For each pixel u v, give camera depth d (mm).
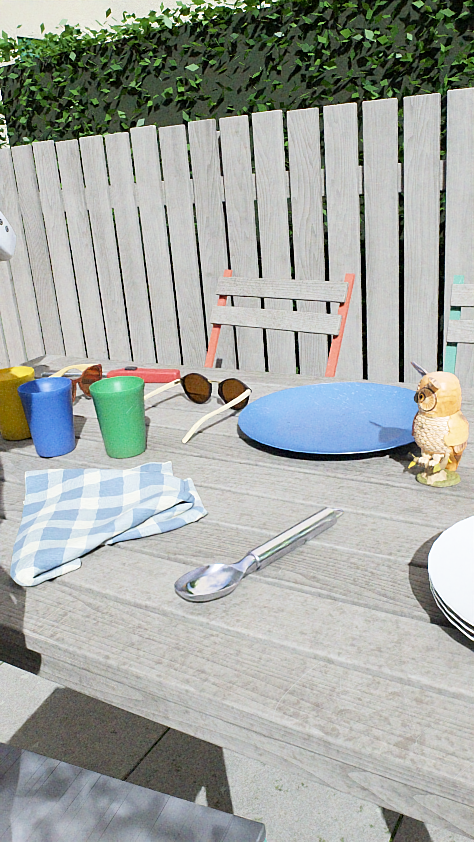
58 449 926
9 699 1550
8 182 2664
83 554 666
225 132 2130
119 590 616
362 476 798
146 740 1406
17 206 2689
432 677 481
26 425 998
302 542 656
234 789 1275
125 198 2407
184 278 2392
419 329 2025
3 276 2855
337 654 513
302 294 1698
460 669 486
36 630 569
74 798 604
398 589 584
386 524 690
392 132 1876
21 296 2839
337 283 1642
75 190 2509
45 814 590
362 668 502
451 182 1840
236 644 533
